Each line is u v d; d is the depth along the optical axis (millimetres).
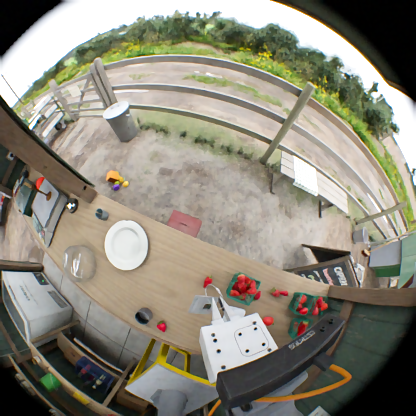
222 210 1529
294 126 1041
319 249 1054
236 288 479
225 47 3417
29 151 202
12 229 1393
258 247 1424
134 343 1095
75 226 568
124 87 1269
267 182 1636
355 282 552
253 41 2818
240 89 2220
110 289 495
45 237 491
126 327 1155
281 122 1090
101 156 1752
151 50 2913
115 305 476
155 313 475
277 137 1225
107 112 1314
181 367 1010
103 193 1589
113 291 494
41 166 272
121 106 1328
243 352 121
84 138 1902
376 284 1041
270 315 464
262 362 53
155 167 1679
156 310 479
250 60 2528
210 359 116
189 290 506
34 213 489
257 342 132
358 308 238
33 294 729
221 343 139
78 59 3881
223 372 52
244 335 147
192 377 375
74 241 547
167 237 562
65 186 413
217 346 135
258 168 1689
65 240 546
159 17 32009
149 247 550
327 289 474
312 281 496
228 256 542
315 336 55
